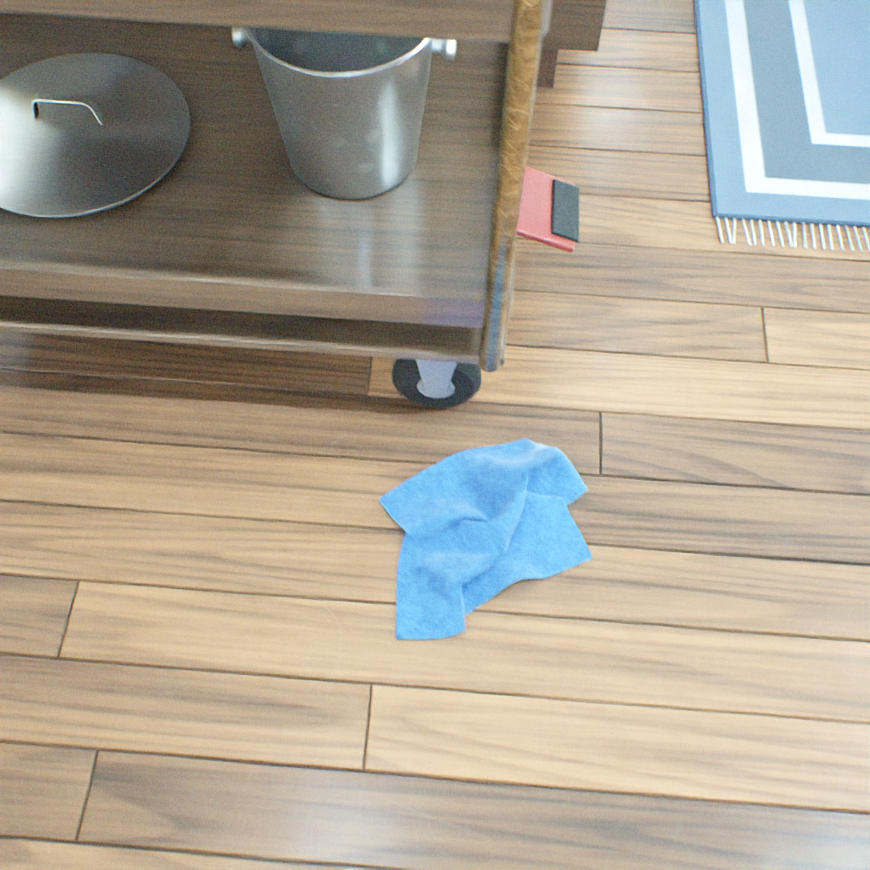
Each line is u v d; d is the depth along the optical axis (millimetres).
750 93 1356
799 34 1418
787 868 871
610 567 1012
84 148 995
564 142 1315
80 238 965
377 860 872
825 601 996
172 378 1124
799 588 1002
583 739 925
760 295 1190
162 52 1100
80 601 990
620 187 1275
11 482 1056
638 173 1288
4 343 1146
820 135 1317
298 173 994
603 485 1059
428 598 987
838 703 944
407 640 972
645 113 1344
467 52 1104
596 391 1119
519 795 900
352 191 979
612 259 1216
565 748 921
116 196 979
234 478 1060
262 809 892
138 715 934
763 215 1245
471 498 1047
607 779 908
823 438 1090
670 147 1312
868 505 1050
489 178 1009
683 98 1359
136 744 920
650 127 1331
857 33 1420
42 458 1070
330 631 976
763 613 989
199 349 1144
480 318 911
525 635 975
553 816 891
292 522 1039
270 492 1052
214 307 929
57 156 990
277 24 647
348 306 911
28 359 1135
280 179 1006
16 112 1023
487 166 1017
